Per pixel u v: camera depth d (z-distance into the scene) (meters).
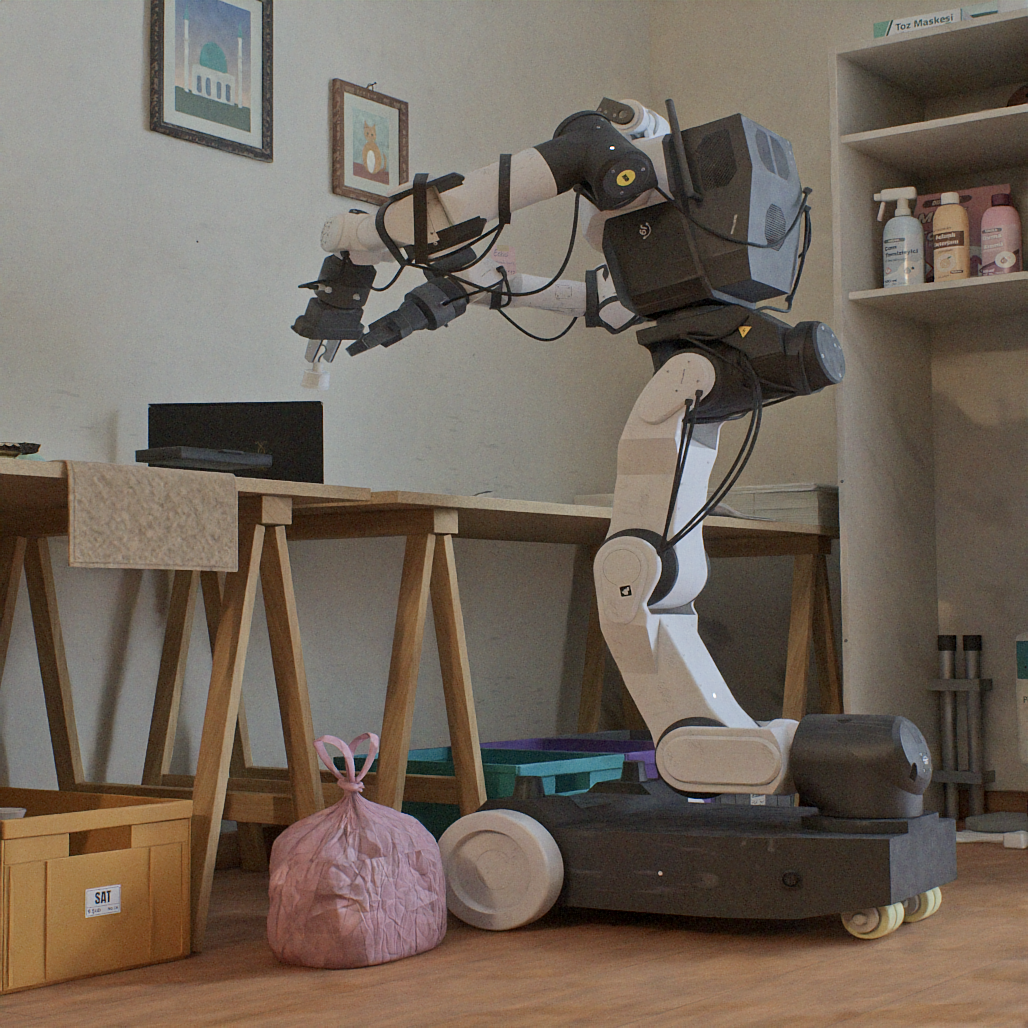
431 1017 2.134
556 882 2.706
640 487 2.919
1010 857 3.537
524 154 2.754
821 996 2.237
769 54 4.640
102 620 3.273
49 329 3.214
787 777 2.754
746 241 2.805
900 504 4.148
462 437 4.124
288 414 3.300
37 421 3.183
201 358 3.500
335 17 3.860
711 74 4.735
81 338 3.270
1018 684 3.949
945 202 3.982
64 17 3.280
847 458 3.951
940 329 4.314
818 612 4.124
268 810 2.819
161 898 2.488
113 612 3.294
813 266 4.534
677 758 2.803
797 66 4.592
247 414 3.301
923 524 4.240
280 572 2.734
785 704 4.010
